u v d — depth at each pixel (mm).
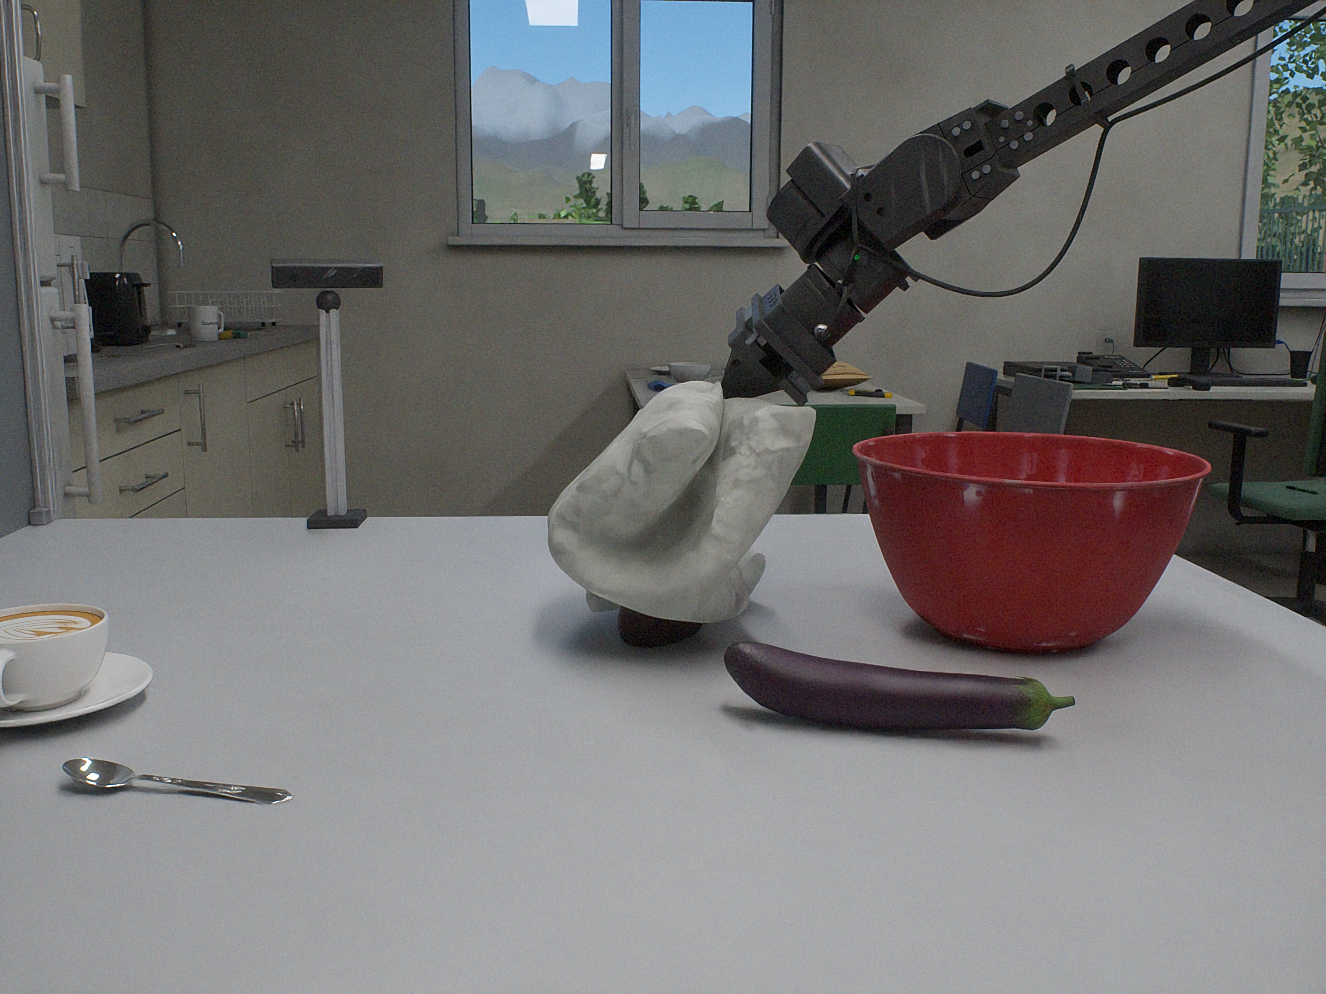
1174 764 743
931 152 844
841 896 584
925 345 4671
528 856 623
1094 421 4613
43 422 1426
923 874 606
